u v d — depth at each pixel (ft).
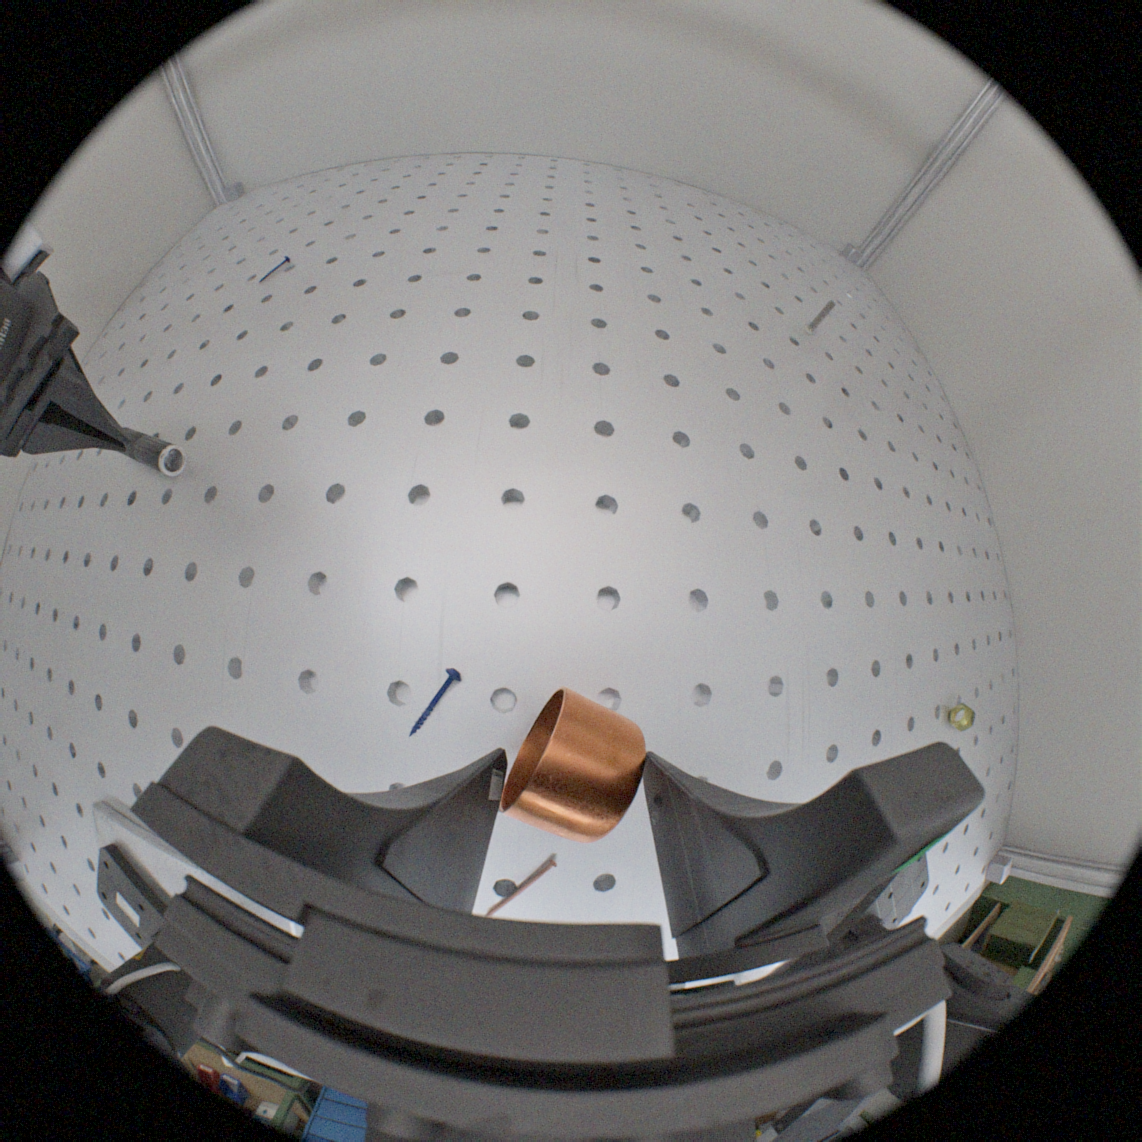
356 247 0.768
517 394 0.671
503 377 0.678
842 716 0.592
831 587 0.666
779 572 0.653
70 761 0.265
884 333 1.125
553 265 0.818
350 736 0.468
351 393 0.623
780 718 0.574
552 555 0.594
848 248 1.343
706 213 1.135
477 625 0.547
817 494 0.727
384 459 0.596
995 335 0.746
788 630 0.623
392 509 0.574
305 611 0.506
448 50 0.531
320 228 0.794
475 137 1.016
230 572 0.495
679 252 0.948
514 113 0.906
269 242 0.757
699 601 0.646
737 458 0.710
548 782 0.334
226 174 0.736
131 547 0.453
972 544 0.842
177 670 0.424
